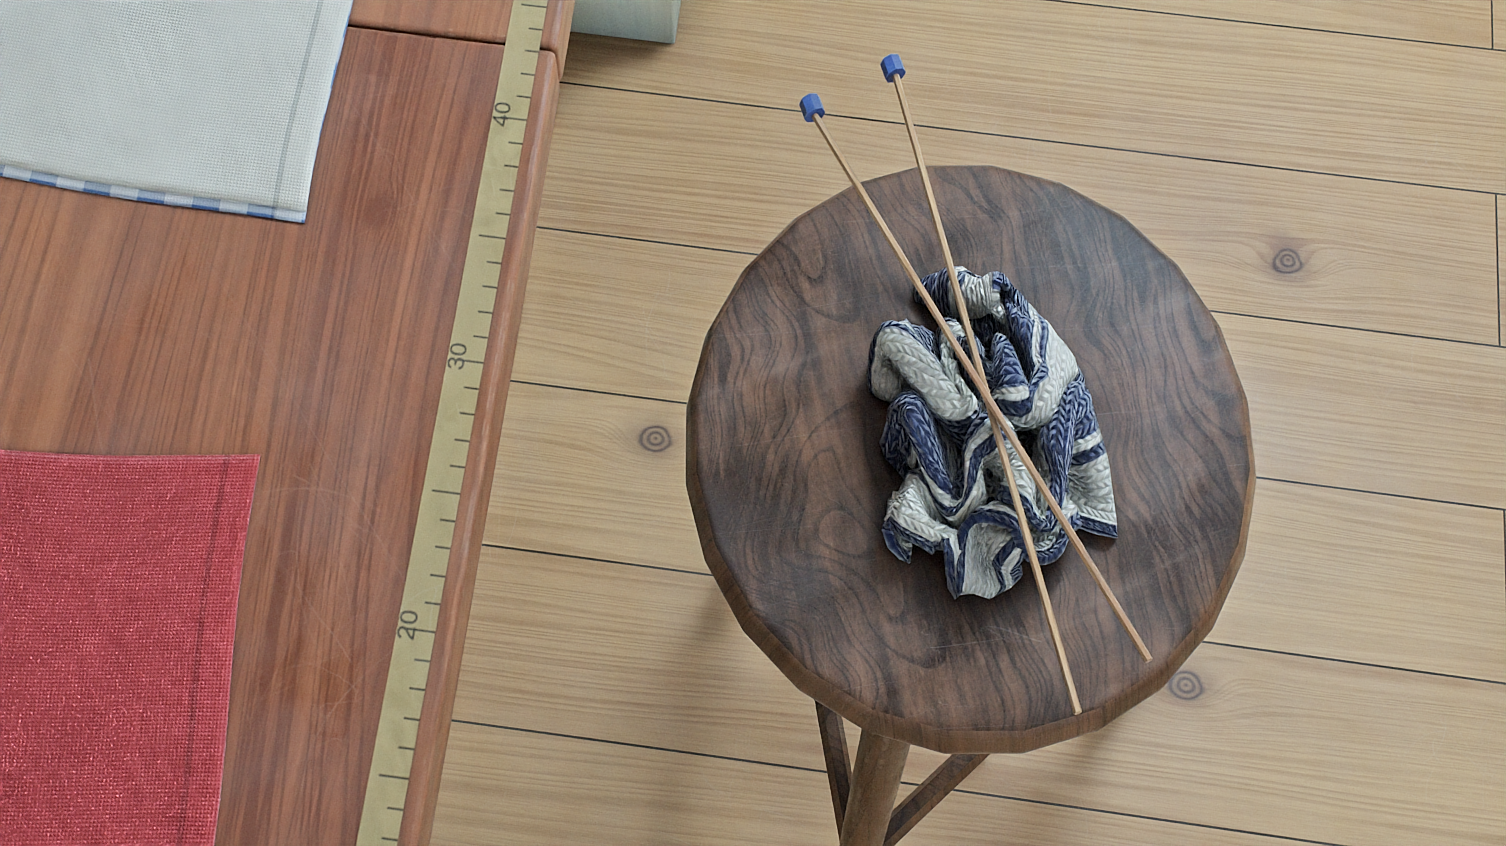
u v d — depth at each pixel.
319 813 0.717
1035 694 1.035
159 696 0.733
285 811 0.718
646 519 1.566
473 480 0.764
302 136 0.817
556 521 1.565
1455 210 1.665
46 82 0.828
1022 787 1.488
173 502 0.760
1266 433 1.592
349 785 0.721
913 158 1.684
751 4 1.741
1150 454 1.084
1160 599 1.054
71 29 0.837
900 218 1.137
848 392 1.097
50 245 0.801
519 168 0.814
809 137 1.692
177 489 0.762
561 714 1.509
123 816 0.717
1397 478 1.578
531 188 0.812
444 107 0.825
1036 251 1.129
